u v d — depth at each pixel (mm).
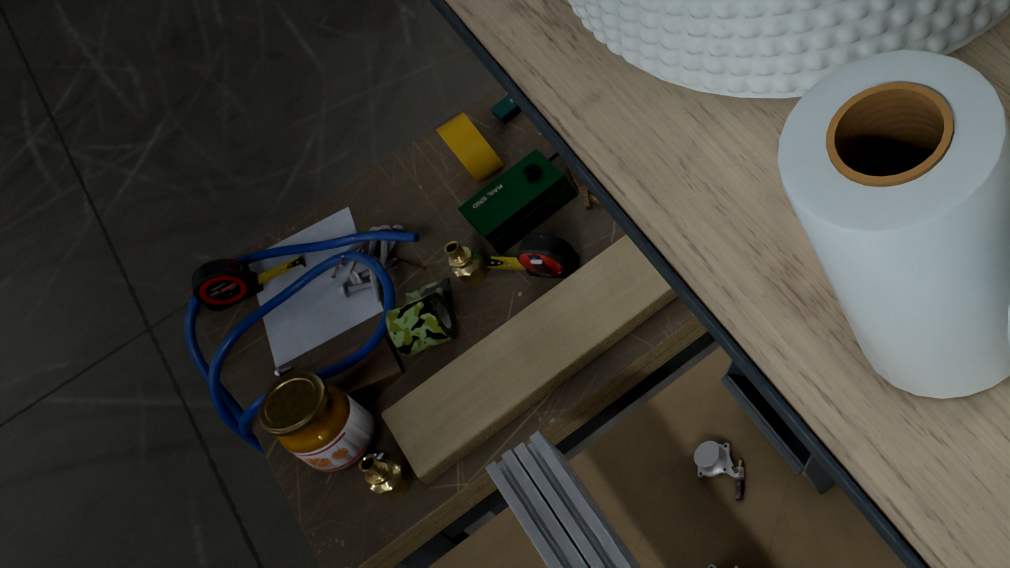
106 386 2563
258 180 2840
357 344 1397
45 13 3324
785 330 538
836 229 412
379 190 1529
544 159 1462
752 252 565
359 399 1348
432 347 1379
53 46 3238
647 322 1354
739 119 613
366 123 2893
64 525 2383
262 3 3208
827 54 591
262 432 1348
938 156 418
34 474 2463
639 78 640
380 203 1516
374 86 2962
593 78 645
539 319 1351
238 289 1442
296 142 2893
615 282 1362
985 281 447
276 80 3028
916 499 484
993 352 485
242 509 2343
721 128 611
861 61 451
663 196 592
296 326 1425
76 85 3132
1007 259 451
